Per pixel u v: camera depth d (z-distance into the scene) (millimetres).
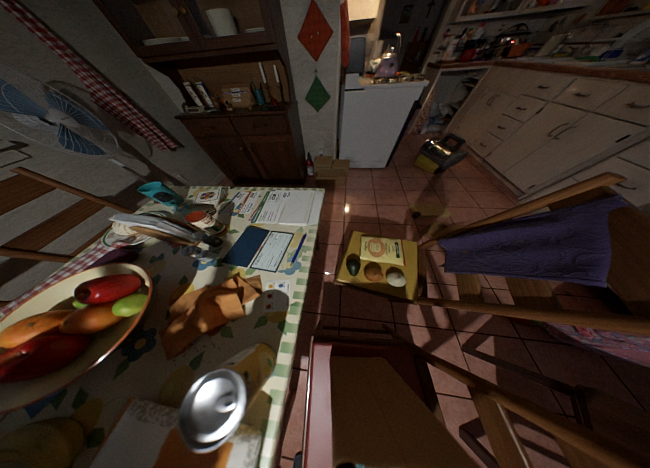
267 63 1052
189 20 776
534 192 1314
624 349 563
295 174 1624
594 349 657
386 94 1215
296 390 704
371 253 624
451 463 165
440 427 209
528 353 735
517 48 1698
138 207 1193
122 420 205
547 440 576
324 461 337
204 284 354
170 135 1362
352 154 1758
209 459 173
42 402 241
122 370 261
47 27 768
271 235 429
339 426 210
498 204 1395
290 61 1046
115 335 284
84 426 222
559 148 1156
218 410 157
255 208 522
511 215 388
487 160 1714
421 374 435
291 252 396
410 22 3318
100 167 983
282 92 1198
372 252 627
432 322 841
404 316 868
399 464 165
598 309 831
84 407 235
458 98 2472
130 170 950
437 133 2502
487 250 408
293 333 280
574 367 695
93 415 229
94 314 263
